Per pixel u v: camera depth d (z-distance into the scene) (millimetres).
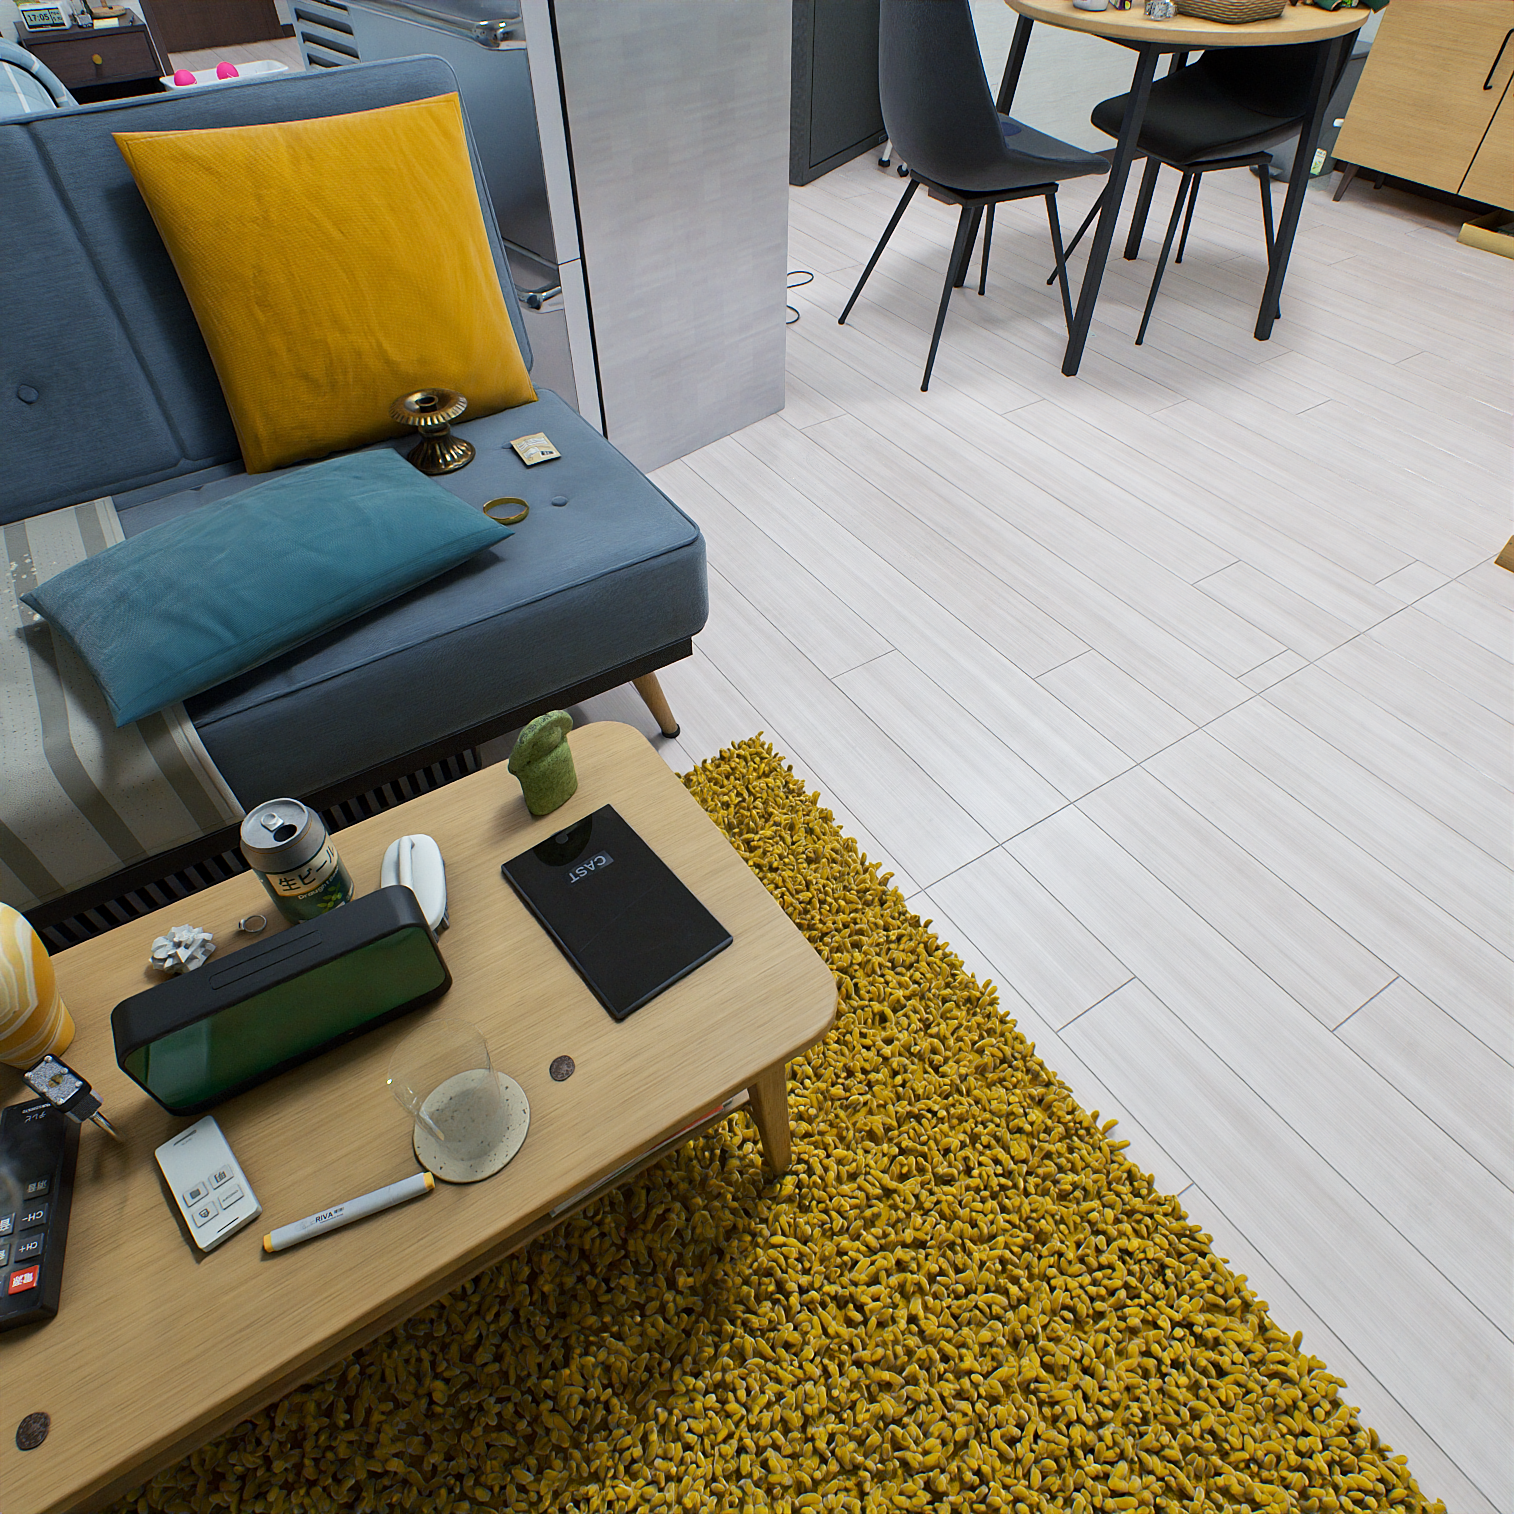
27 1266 672
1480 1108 1161
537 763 932
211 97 1271
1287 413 2314
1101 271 2286
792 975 853
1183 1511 881
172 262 1275
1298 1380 948
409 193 1330
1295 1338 979
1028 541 1960
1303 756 1554
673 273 1897
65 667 1118
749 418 2267
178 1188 719
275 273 1278
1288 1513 887
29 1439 621
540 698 1329
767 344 2178
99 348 1305
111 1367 650
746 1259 1039
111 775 1038
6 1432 625
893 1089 1166
